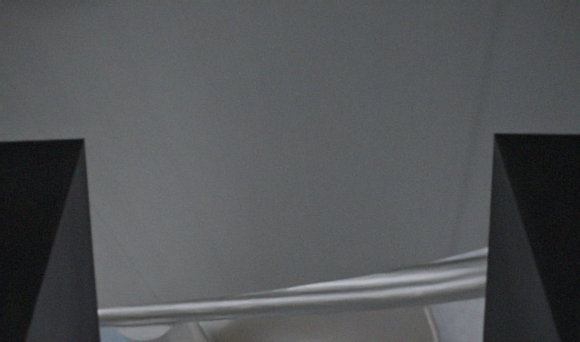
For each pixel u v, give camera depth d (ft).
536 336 0.372
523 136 0.445
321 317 1.235
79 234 0.435
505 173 0.424
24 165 0.432
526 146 0.438
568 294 0.358
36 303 0.359
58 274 0.394
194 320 0.890
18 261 0.378
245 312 0.884
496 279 0.445
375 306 0.882
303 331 1.229
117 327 0.893
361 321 1.237
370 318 1.239
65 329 0.404
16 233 0.392
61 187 0.418
